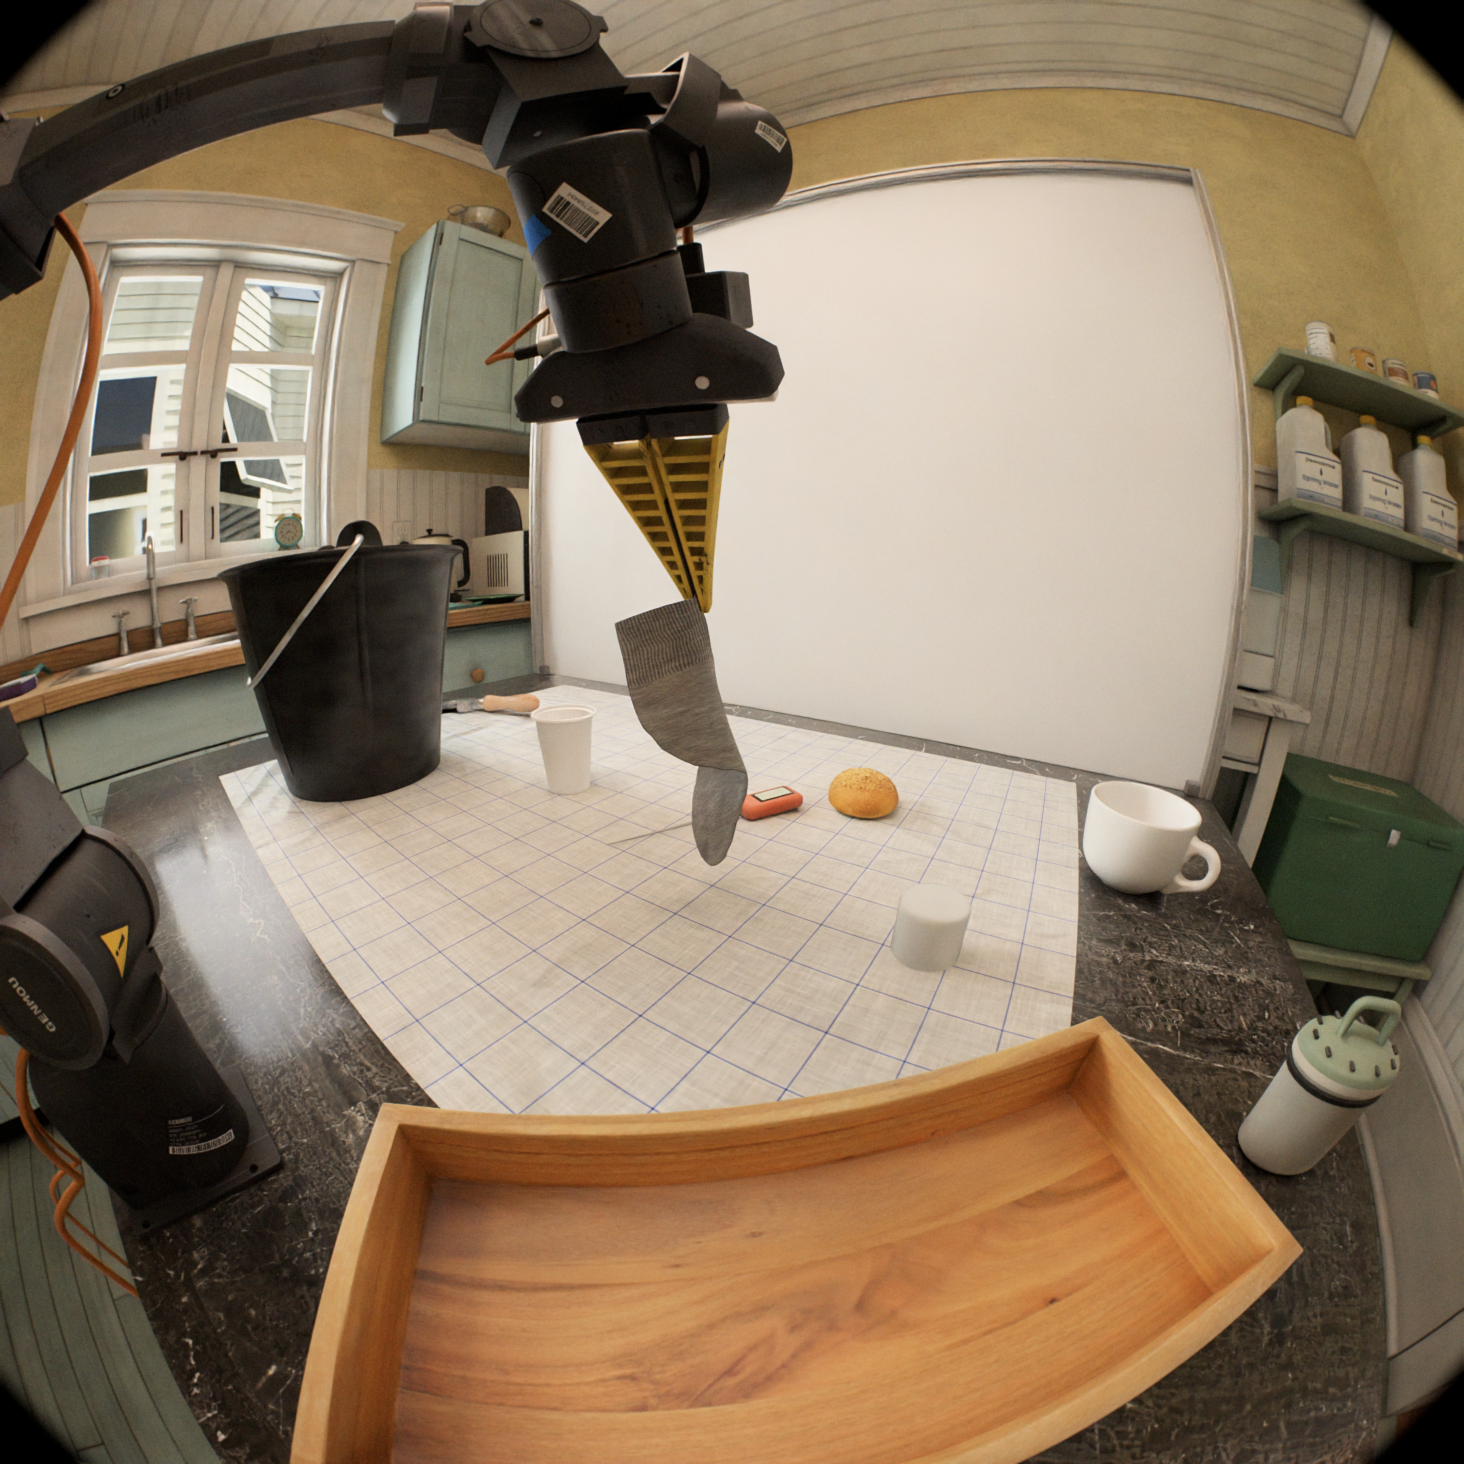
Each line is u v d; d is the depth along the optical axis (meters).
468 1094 0.212
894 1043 0.256
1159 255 0.394
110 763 0.593
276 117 0.063
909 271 0.598
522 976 0.300
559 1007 0.279
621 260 0.144
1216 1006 0.236
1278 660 0.928
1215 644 0.522
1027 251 0.497
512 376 1.474
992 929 0.348
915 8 0.513
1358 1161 0.089
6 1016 0.054
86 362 0.068
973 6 0.446
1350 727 0.816
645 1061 0.246
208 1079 0.135
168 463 0.906
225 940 0.275
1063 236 0.459
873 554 0.762
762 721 0.856
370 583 0.456
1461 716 0.489
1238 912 0.322
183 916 0.284
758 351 0.182
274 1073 0.190
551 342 0.192
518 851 0.447
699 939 0.347
